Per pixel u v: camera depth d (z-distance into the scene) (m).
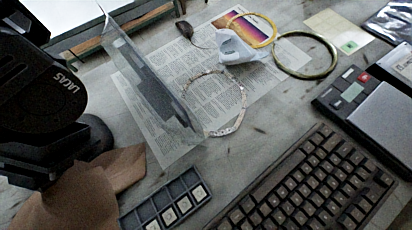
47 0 0.471
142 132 0.322
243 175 0.279
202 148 0.302
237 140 0.305
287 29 0.417
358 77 0.317
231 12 0.456
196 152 0.300
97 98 0.362
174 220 0.255
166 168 0.291
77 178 0.241
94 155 0.212
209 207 0.262
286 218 0.238
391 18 0.401
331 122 0.309
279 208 0.245
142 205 0.266
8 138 0.154
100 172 0.266
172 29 0.441
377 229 0.239
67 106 0.135
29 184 0.164
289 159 0.267
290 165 0.262
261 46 0.395
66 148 0.182
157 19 1.666
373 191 0.243
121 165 0.296
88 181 0.248
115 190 0.263
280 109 0.326
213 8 0.468
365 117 0.279
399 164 0.252
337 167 0.263
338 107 0.293
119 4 0.443
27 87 0.114
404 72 0.316
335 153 0.268
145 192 0.277
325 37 0.398
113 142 0.311
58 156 0.173
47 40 0.169
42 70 0.112
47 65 0.113
